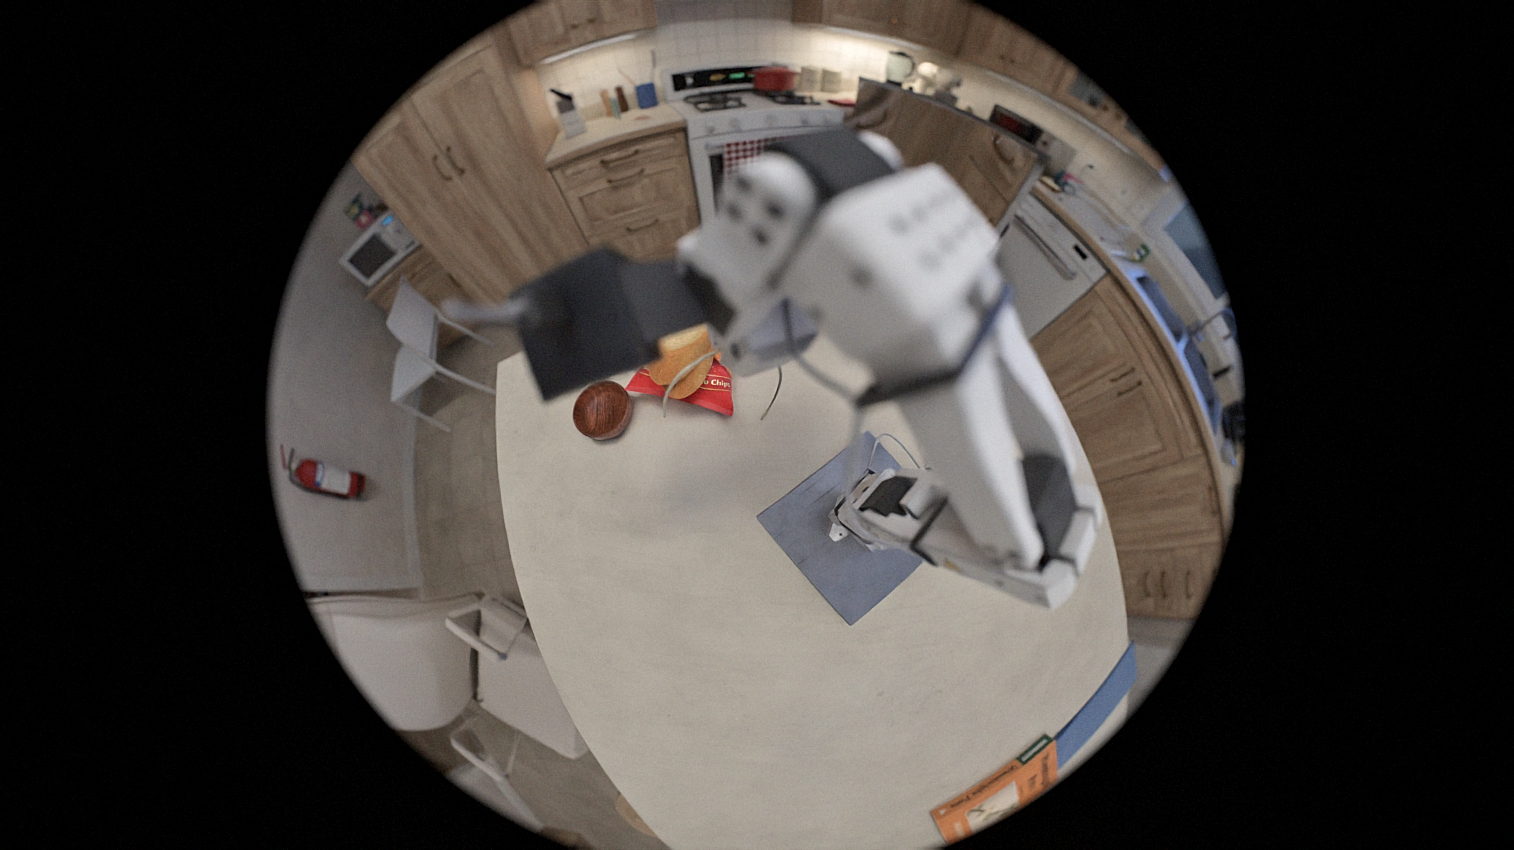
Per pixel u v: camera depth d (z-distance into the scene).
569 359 0.082
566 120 0.793
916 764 0.193
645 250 1.492
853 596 0.281
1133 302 0.598
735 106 0.875
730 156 1.026
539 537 0.316
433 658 0.371
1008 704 0.213
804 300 0.069
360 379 0.894
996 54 0.500
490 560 1.081
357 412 0.853
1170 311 0.560
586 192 1.026
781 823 0.160
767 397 0.381
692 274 0.088
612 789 0.639
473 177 0.672
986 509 0.071
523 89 0.518
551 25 0.326
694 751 0.218
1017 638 0.253
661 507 0.333
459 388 1.429
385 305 0.936
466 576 1.036
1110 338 0.772
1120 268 0.587
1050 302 1.031
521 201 0.903
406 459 1.187
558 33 0.378
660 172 1.087
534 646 0.605
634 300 0.082
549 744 0.453
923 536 0.136
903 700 0.240
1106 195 0.667
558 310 0.071
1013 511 0.065
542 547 0.311
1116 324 0.716
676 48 0.751
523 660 0.568
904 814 0.148
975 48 0.556
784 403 0.378
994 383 0.064
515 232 1.027
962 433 0.063
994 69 0.590
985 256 0.054
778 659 0.270
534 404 0.381
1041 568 0.078
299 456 0.413
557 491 0.338
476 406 1.380
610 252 0.074
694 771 0.204
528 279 1.302
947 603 0.284
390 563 0.816
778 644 0.277
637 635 0.278
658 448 0.358
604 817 0.524
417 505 1.150
